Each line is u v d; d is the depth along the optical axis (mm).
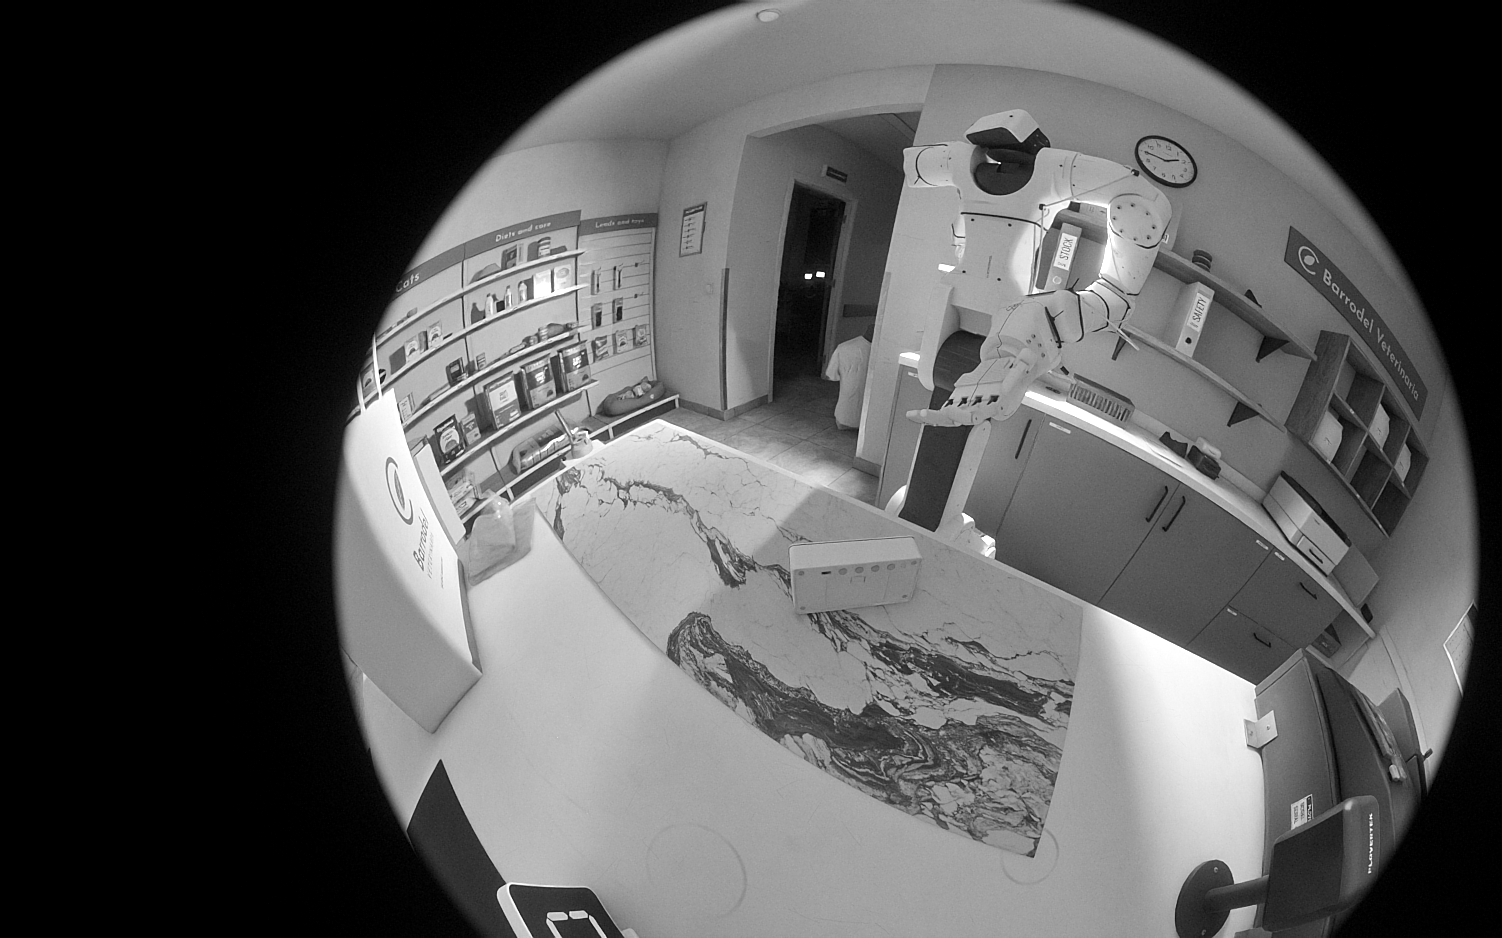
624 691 209
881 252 3114
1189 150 414
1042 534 1478
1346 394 619
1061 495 1340
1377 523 613
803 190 3783
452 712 103
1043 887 160
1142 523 1234
